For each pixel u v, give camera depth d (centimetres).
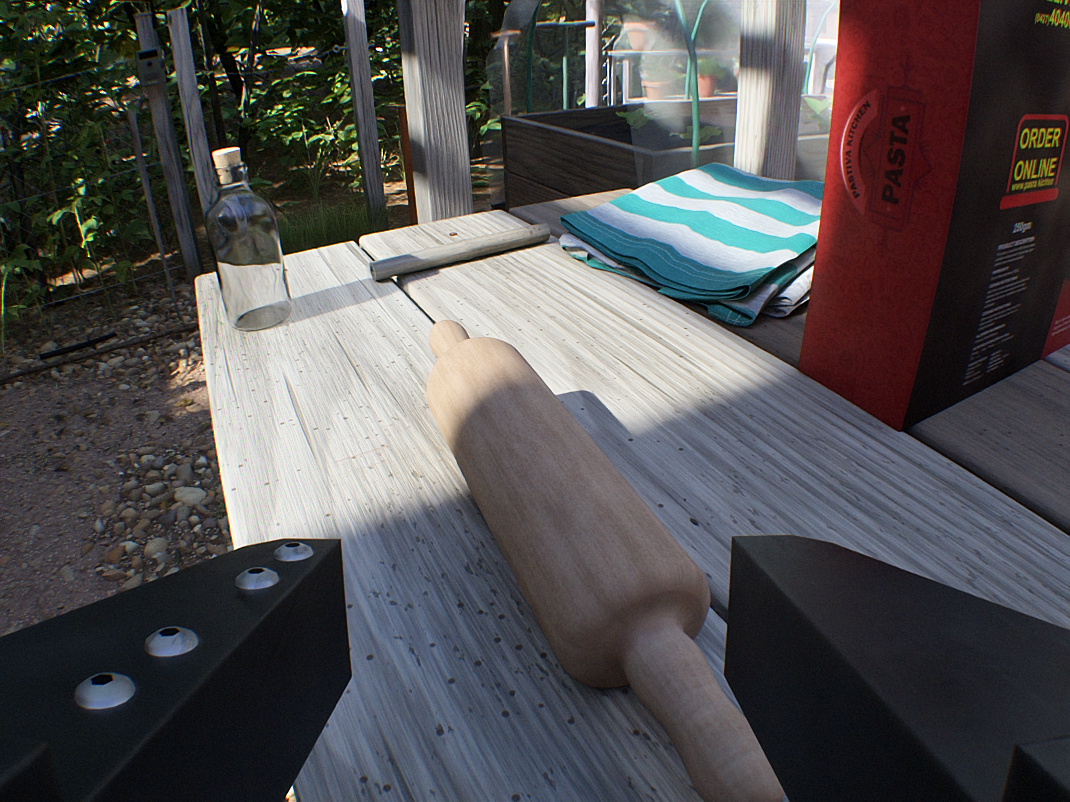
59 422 173.9
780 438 26.1
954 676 5.6
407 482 24.7
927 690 5.4
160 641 6.4
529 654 17.9
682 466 24.9
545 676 17.2
